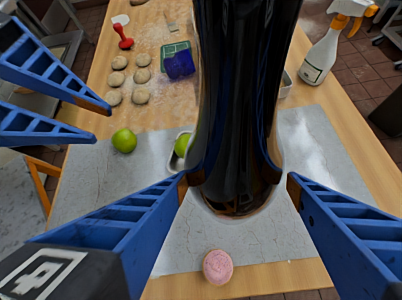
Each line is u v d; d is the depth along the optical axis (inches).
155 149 20.19
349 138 17.96
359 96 60.87
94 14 114.87
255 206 4.63
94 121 23.46
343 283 2.39
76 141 5.01
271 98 2.33
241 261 14.22
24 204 26.56
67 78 5.06
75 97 5.06
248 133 2.73
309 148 17.95
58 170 37.29
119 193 18.25
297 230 14.74
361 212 2.95
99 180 19.23
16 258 2.21
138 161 19.73
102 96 25.55
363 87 62.45
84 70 87.83
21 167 29.85
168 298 13.74
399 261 2.09
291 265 13.74
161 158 19.55
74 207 18.14
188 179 5.10
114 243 2.86
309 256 13.82
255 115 2.44
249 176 3.66
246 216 5.19
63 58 78.31
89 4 119.06
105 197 18.23
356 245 2.14
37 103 67.33
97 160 20.47
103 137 22.01
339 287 2.49
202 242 15.22
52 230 2.71
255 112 2.39
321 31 79.20
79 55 94.69
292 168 17.22
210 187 4.22
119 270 2.20
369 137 17.74
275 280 13.43
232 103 2.26
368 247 2.12
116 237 2.81
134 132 21.76
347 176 16.23
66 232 2.82
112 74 25.60
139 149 20.45
